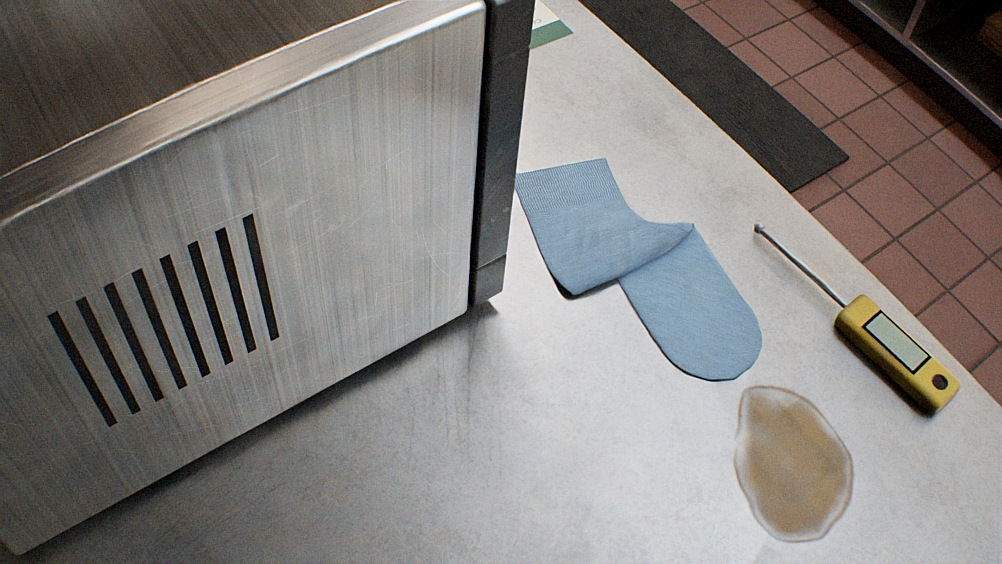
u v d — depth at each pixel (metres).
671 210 0.824
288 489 0.664
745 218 0.824
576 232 0.798
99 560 0.624
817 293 0.785
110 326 0.504
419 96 0.524
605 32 0.947
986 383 1.809
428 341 0.738
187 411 0.607
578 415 0.711
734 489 0.684
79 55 0.467
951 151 2.161
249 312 0.573
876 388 0.737
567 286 0.764
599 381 0.728
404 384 0.716
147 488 0.656
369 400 0.707
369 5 0.497
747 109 2.169
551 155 0.850
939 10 2.150
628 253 0.777
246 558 0.634
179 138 0.442
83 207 0.433
